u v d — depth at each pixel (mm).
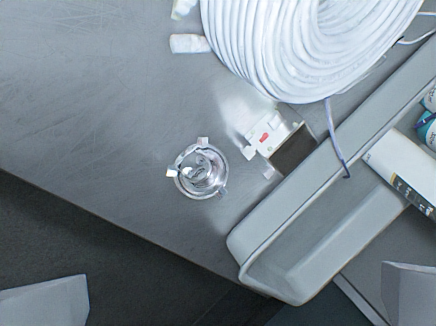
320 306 3444
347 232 725
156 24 318
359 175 660
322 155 532
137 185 408
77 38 292
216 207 503
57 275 1975
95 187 380
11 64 278
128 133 365
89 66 309
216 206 501
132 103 349
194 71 365
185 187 412
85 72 310
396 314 126
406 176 534
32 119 309
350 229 725
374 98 532
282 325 3492
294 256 706
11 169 323
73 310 128
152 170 407
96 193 385
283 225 511
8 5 257
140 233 453
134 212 429
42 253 1840
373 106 529
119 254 2134
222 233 544
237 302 3262
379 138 511
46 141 326
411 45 528
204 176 388
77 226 1860
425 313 111
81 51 299
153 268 2371
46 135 323
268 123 432
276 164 455
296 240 674
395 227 2111
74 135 336
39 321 111
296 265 730
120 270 2216
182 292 2707
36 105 304
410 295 117
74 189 369
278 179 542
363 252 2122
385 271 134
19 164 325
